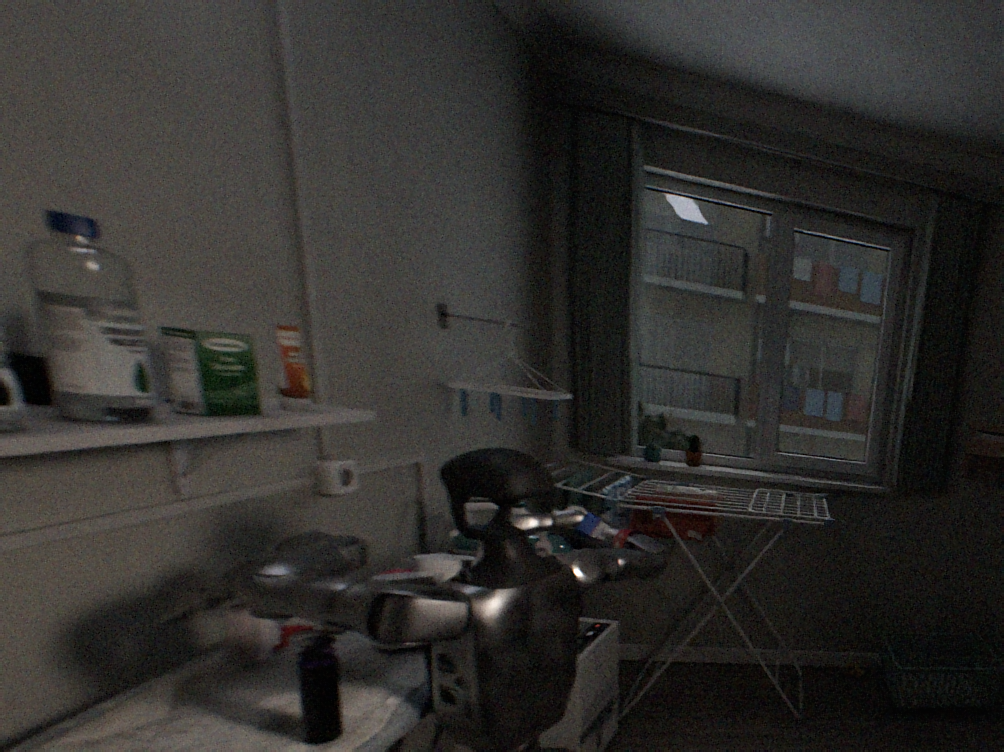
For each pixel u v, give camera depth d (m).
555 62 2.255
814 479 2.900
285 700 0.870
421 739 1.805
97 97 0.862
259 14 1.095
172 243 0.979
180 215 0.988
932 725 2.734
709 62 2.183
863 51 1.959
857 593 3.096
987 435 2.992
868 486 2.931
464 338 1.846
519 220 2.129
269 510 1.205
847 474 3.017
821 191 2.573
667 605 2.901
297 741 0.793
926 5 1.682
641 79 2.317
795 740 2.469
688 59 2.184
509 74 1.977
